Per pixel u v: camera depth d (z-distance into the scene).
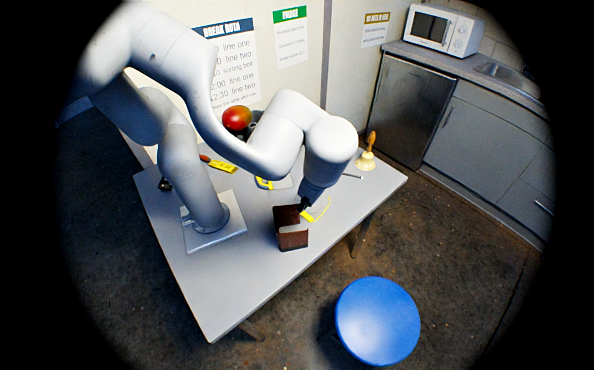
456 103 1.370
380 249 1.434
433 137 1.620
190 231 0.691
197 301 0.562
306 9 1.050
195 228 0.687
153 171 0.900
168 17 0.245
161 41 0.235
